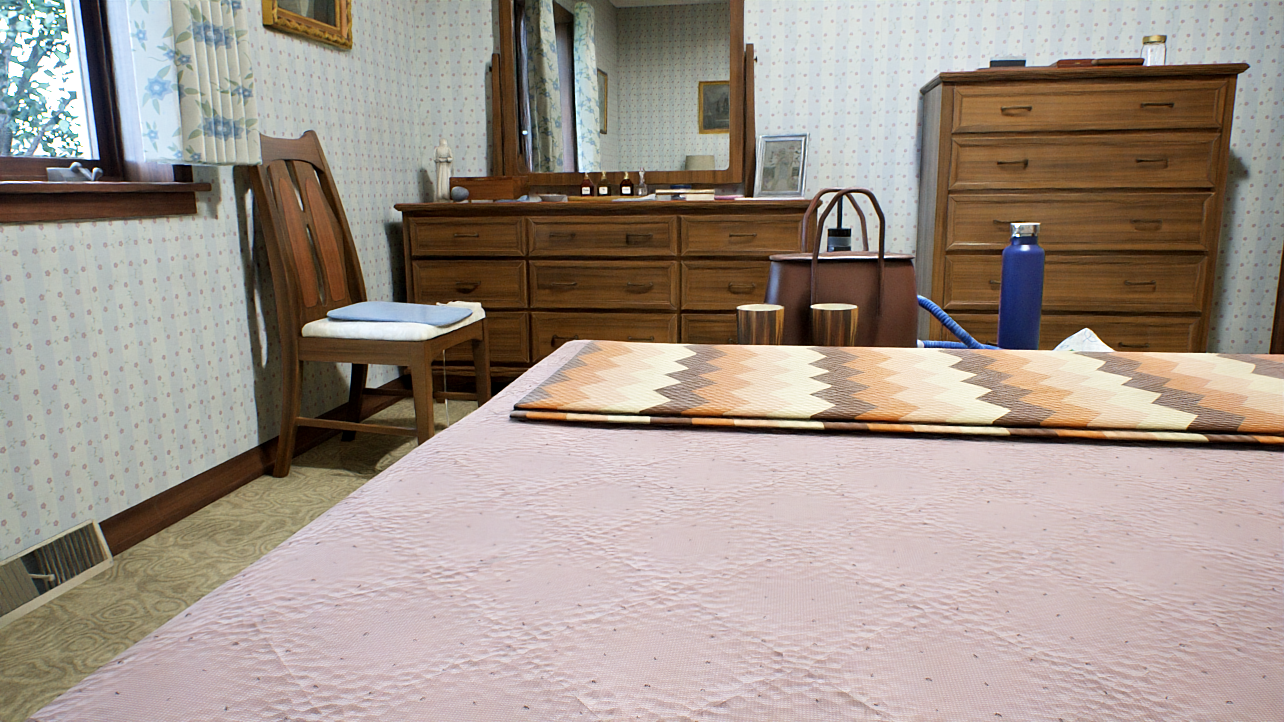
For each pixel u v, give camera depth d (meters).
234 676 0.405
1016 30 3.334
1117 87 2.879
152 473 2.241
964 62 3.387
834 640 0.437
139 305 2.184
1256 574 0.503
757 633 0.445
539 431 0.815
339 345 2.509
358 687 0.400
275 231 2.502
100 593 1.892
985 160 2.996
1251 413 0.793
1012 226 1.628
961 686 0.395
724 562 0.529
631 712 0.379
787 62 3.495
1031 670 0.407
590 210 3.272
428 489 0.654
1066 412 0.806
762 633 0.445
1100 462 0.709
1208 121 2.854
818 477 0.682
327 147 3.051
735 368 1.018
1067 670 0.407
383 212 3.480
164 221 2.265
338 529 0.577
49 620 1.774
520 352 3.413
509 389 0.996
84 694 0.390
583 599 0.484
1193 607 0.465
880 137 3.492
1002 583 0.497
